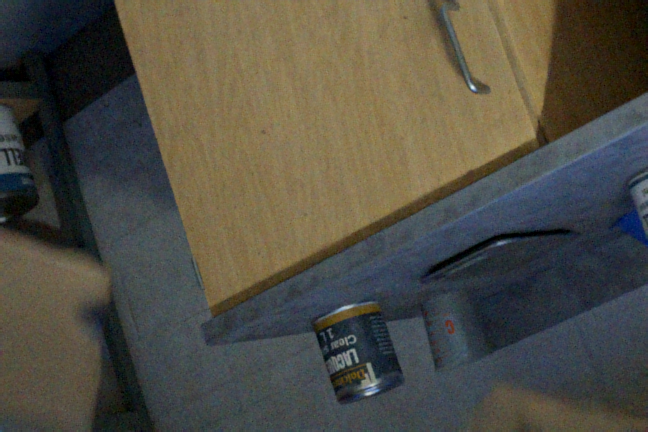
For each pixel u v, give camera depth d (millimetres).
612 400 2792
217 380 3389
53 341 71
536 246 2472
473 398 2979
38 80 3605
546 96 2180
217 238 2504
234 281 2485
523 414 80
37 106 3609
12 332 70
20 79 3752
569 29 2294
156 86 2575
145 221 3505
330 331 2538
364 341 2525
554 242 2490
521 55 2174
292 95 2395
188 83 2529
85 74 3608
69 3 3453
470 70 2192
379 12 2286
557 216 2397
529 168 2118
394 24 2270
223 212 2493
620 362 2779
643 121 2008
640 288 2749
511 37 2175
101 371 3617
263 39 2426
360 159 2319
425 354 3045
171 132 2557
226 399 3376
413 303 2729
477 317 2946
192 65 2522
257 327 2480
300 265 2399
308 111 2377
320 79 2360
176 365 3464
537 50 2209
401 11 2261
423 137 2247
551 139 2147
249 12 2442
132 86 3514
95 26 3581
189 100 2529
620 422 83
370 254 2292
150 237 3497
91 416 67
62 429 65
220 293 2505
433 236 2244
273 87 2418
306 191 2386
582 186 2244
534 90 2164
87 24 3597
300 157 2390
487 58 2174
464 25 2195
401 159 2273
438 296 2724
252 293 2463
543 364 2879
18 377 67
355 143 2324
